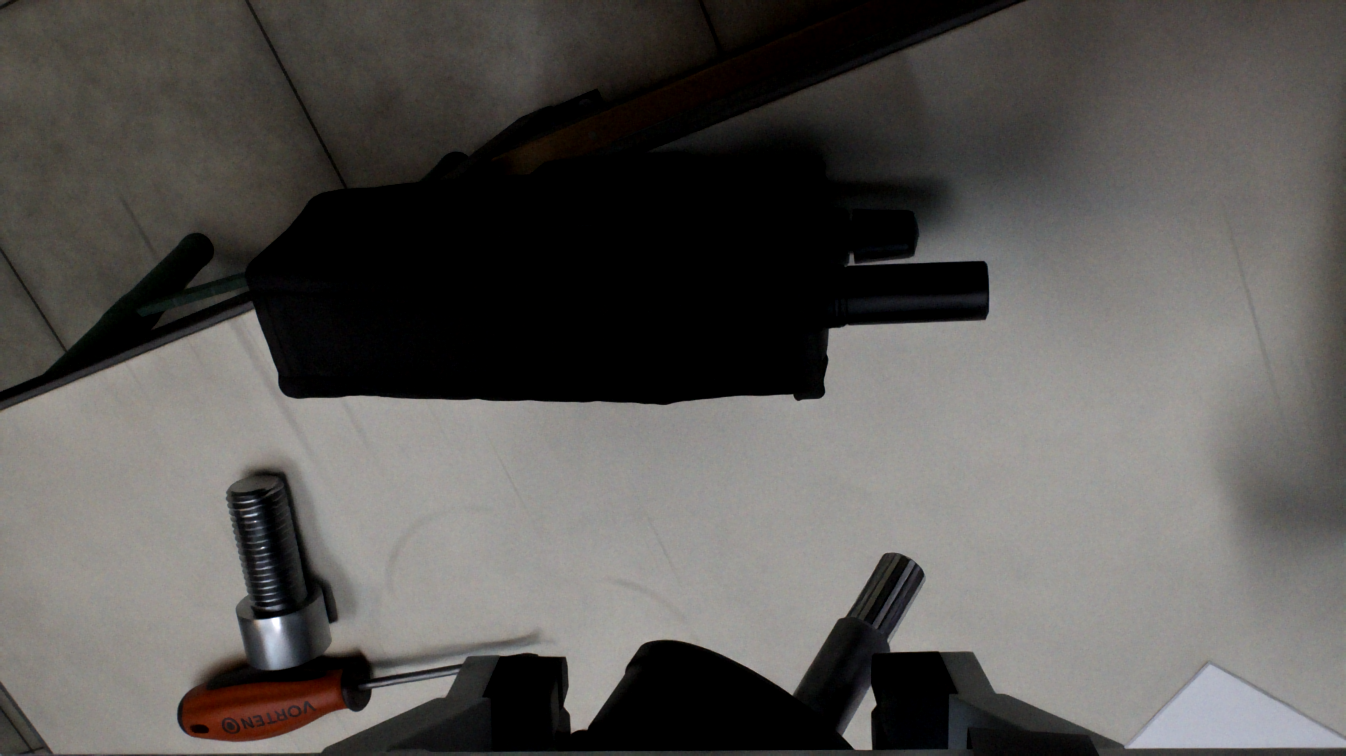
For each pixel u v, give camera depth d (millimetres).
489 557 422
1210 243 340
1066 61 327
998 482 381
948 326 362
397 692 454
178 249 1188
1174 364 356
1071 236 346
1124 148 334
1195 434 364
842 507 393
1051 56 327
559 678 172
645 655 169
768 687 157
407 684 452
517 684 165
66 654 472
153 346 409
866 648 183
